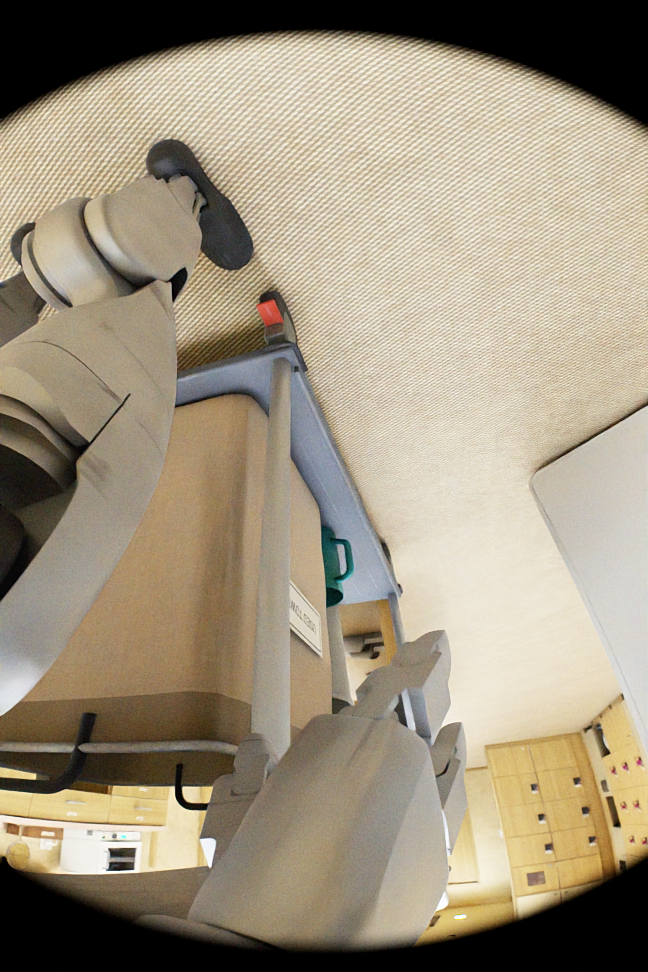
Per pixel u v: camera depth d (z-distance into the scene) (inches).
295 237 24.66
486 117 19.61
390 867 3.75
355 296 27.71
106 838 86.52
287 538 15.38
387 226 24.29
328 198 22.98
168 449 22.88
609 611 30.59
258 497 21.31
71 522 6.24
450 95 18.79
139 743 12.38
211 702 13.34
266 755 6.65
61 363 7.54
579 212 23.46
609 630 29.99
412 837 4.28
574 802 165.58
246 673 15.29
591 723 168.18
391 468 40.76
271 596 13.50
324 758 4.66
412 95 18.85
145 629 15.45
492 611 67.75
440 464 40.56
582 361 31.95
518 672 96.32
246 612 16.69
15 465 6.73
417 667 6.86
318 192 22.71
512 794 175.15
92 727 13.29
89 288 11.60
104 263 11.49
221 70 17.59
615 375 32.99
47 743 13.09
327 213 23.63
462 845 256.89
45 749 12.94
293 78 18.13
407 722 6.03
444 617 68.74
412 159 21.42
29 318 19.87
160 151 19.34
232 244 23.89
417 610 66.19
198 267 25.81
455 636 75.64
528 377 33.08
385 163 21.58
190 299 27.42
